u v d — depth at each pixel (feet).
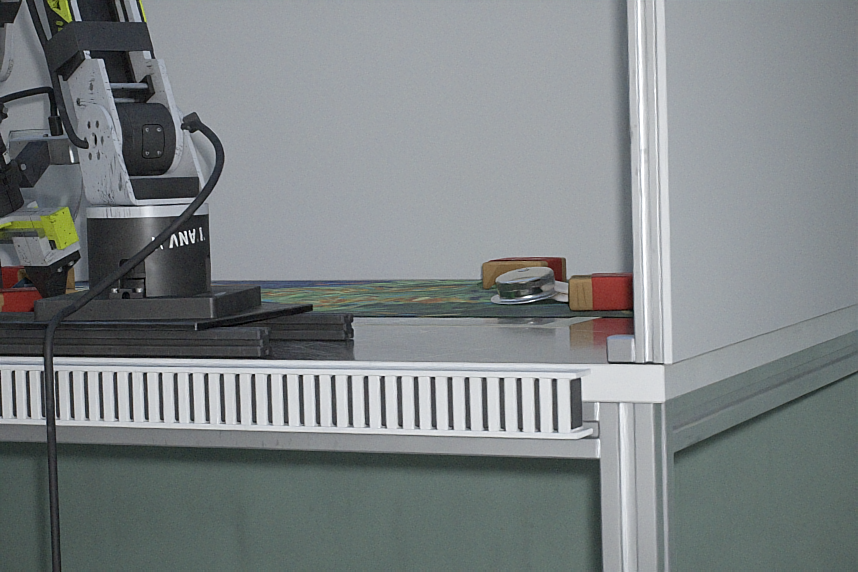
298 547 8.685
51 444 5.204
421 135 8.216
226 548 8.816
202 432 5.300
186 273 5.523
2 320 5.501
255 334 5.231
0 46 6.447
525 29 8.023
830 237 6.091
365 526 8.561
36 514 9.170
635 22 4.762
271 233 8.496
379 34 8.257
